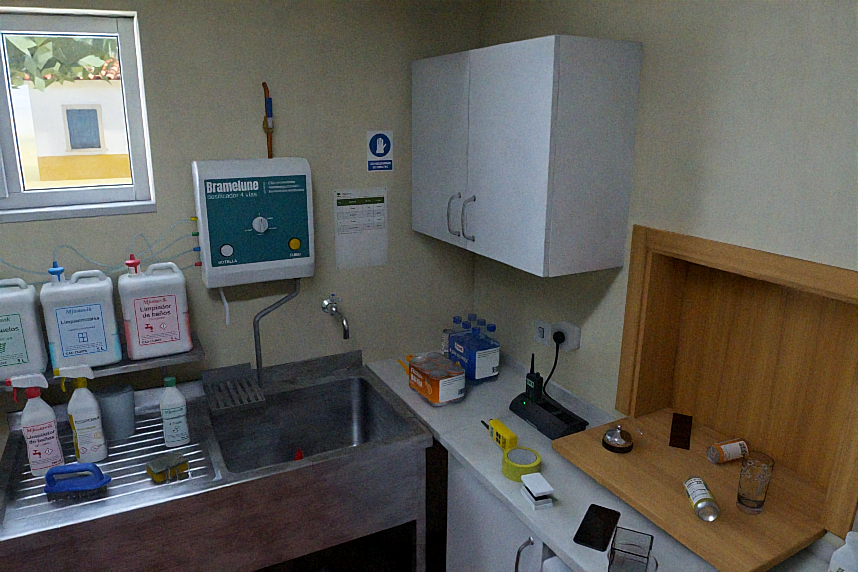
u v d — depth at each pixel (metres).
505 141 1.669
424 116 2.078
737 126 1.351
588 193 1.597
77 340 1.674
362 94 2.084
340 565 2.222
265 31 1.886
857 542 1.092
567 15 1.803
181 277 1.776
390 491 1.810
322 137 2.055
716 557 1.184
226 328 2.059
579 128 1.531
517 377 2.215
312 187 2.081
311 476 1.662
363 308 2.286
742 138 1.343
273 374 2.164
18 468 1.613
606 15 1.663
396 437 1.796
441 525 2.707
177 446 1.746
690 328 1.728
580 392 1.968
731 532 1.256
